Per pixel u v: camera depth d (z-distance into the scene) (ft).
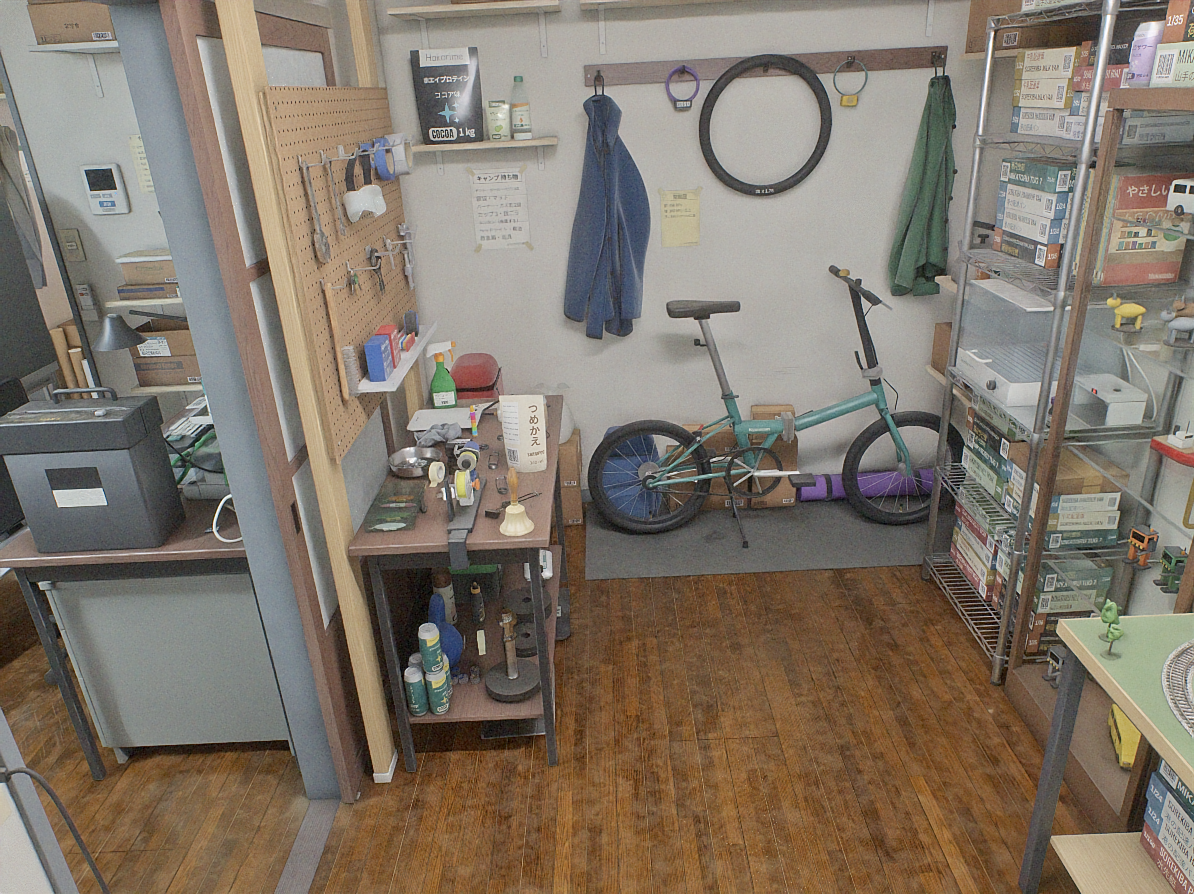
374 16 9.505
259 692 7.359
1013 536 8.189
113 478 6.272
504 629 7.303
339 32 8.156
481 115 9.770
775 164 10.278
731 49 9.767
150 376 10.561
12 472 6.247
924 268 10.479
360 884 6.362
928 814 6.697
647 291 10.893
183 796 7.270
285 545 6.082
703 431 11.199
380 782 7.296
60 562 6.482
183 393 11.392
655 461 11.059
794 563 10.243
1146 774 5.893
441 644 7.709
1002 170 7.941
